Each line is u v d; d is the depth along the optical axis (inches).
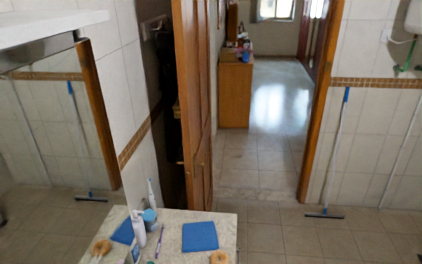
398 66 74.32
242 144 140.78
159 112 64.67
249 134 149.94
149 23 52.98
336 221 94.17
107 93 39.25
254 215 97.51
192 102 56.94
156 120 62.63
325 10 193.24
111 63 40.05
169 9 69.41
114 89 41.36
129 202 48.84
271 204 102.20
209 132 85.49
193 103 58.16
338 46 74.05
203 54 69.69
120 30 42.48
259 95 201.65
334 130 86.46
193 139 56.83
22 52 13.79
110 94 40.17
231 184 112.91
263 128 155.82
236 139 145.40
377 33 71.28
